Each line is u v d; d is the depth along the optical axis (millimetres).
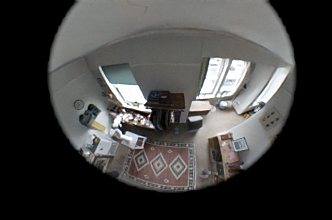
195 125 1317
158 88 1079
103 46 661
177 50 724
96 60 848
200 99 2377
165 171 537
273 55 427
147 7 143
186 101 1230
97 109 1028
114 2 68
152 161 784
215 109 2250
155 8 159
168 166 678
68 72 429
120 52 763
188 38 638
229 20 189
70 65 468
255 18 76
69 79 453
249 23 130
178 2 128
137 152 962
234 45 590
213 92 2293
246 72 1387
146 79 993
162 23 360
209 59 1322
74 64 566
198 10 171
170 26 456
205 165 580
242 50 597
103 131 951
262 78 977
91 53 742
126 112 1620
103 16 101
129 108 1747
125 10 125
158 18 264
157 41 679
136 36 625
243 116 1565
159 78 962
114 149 803
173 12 204
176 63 793
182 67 839
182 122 1948
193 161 762
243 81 1579
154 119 885
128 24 261
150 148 1148
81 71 765
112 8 87
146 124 1312
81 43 188
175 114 934
